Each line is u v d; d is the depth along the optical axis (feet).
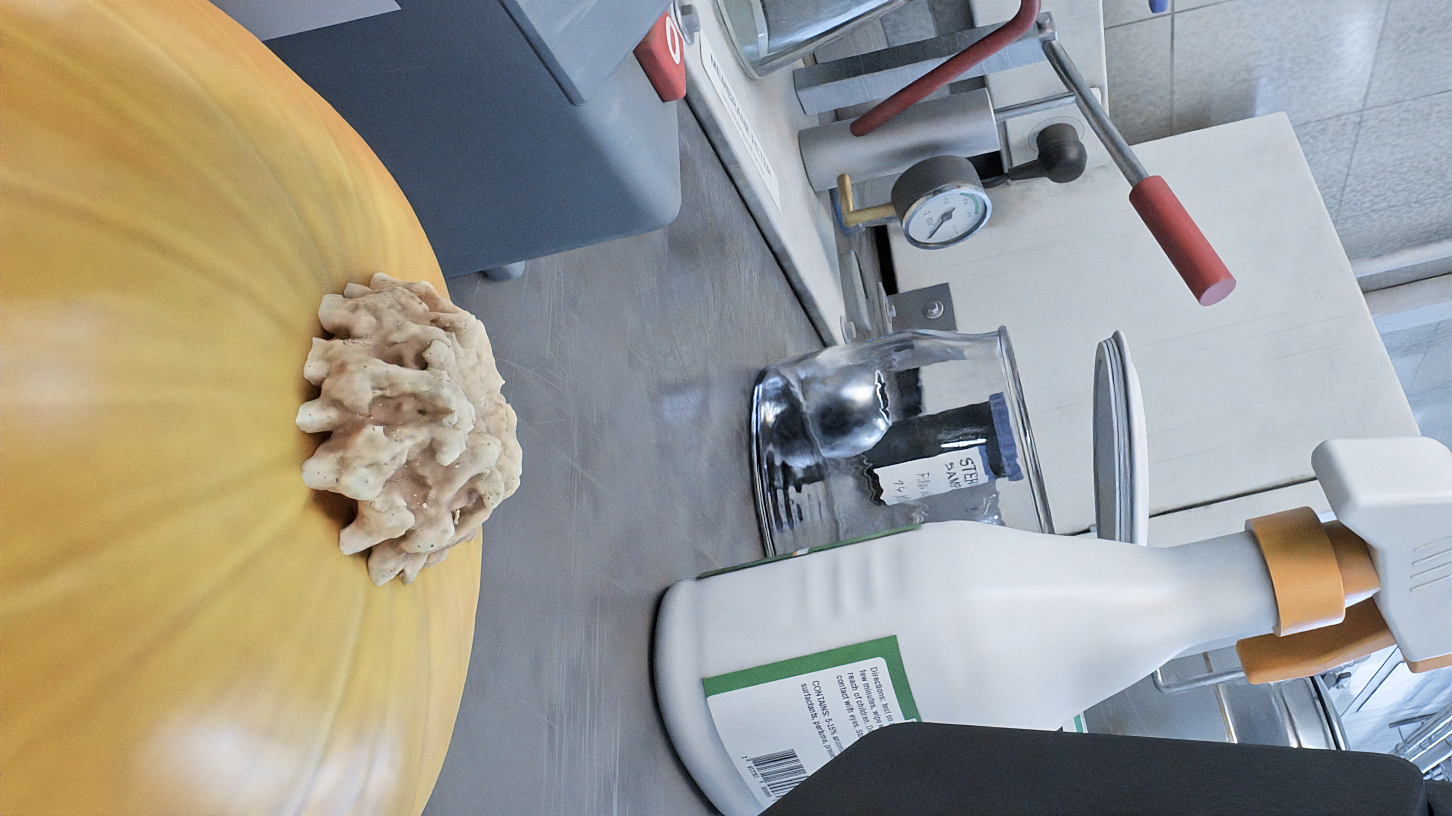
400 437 0.244
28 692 0.179
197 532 0.206
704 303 1.357
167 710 0.198
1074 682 0.986
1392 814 0.188
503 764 0.682
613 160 0.617
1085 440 2.945
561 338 0.912
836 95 2.271
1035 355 3.088
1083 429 2.961
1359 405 2.907
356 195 0.282
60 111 0.203
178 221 0.214
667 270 1.239
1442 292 4.767
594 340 0.981
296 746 0.227
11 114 0.196
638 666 0.916
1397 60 3.510
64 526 0.185
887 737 0.253
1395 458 0.968
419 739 0.282
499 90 0.556
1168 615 0.986
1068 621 0.954
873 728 0.945
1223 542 1.024
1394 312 4.755
